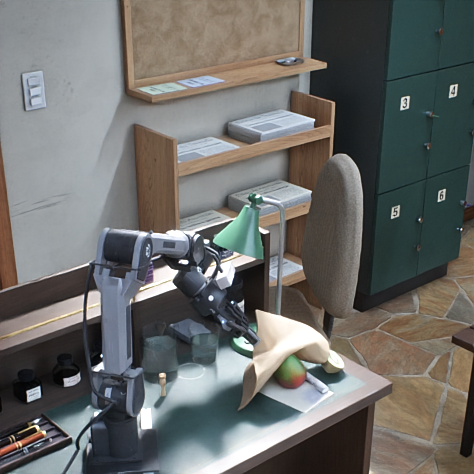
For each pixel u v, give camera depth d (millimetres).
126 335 1662
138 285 1646
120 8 3112
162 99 3172
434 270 4340
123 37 3152
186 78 3375
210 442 1864
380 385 2071
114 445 1747
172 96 3196
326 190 2853
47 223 3224
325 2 3647
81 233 3338
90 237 3372
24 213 3146
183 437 1877
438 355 3755
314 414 1962
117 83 3211
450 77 3803
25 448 1798
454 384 3557
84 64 3096
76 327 1941
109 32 3117
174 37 3280
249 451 1841
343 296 2784
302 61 3619
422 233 4074
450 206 4148
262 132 3483
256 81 3435
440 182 4026
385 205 3817
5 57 2896
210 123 3564
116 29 3131
